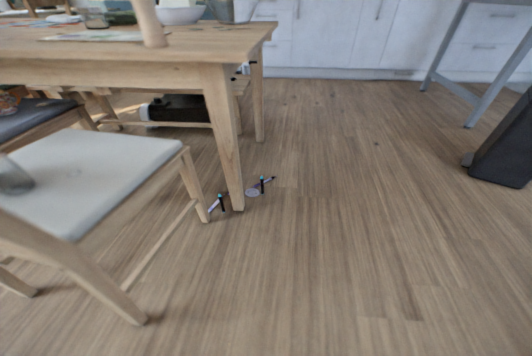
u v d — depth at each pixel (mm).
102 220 510
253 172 1335
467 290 808
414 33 2336
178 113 1632
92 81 672
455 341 690
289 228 1019
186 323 726
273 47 2532
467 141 1619
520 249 938
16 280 731
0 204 508
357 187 1235
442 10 2185
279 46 2520
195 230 1009
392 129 1759
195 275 849
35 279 836
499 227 1026
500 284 825
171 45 614
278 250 932
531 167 1124
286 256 911
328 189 1221
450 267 876
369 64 2580
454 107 2100
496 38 2312
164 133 1702
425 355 663
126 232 1000
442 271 863
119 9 2531
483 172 1251
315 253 922
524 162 1126
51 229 457
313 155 1476
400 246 948
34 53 575
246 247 943
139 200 605
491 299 785
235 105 1517
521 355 664
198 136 1667
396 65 2566
